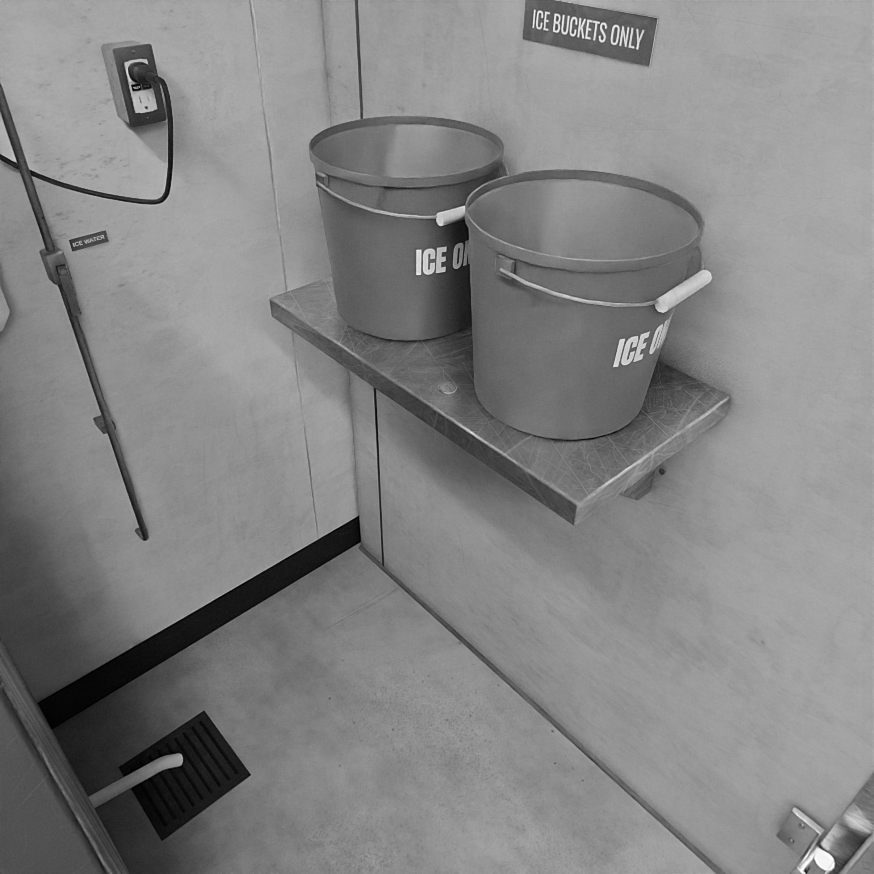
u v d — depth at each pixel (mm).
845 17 702
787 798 1206
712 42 802
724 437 1004
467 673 1767
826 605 994
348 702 1703
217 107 1238
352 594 1947
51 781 588
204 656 1793
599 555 1307
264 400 1610
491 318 833
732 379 957
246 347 1511
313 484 1849
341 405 1782
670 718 1349
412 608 1914
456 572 1724
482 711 1690
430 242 960
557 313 773
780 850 1273
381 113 1253
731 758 1269
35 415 1278
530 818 1506
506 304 800
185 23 1142
